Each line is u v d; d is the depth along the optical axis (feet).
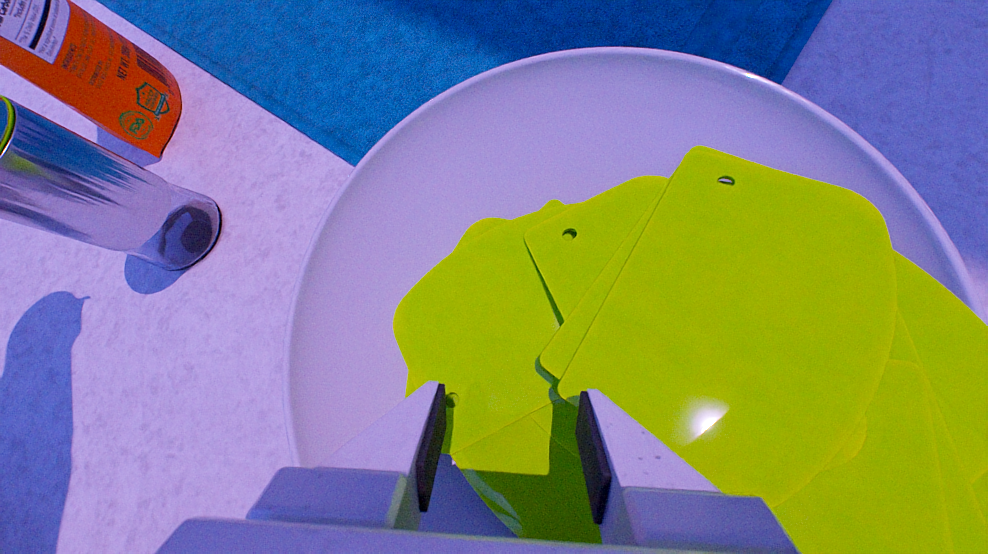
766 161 0.498
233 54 0.934
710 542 0.197
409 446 0.271
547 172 0.608
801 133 0.464
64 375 0.757
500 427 0.462
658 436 0.366
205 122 0.900
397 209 0.579
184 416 0.691
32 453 0.718
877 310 0.366
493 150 0.593
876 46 0.687
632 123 0.557
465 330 0.503
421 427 0.291
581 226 0.507
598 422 0.302
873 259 0.385
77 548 0.652
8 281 0.853
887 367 0.360
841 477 0.346
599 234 0.495
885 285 0.374
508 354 0.487
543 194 0.618
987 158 0.602
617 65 0.520
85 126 0.964
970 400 0.347
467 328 0.503
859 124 0.651
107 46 0.778
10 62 0.644
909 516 0.324
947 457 0.333
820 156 0.459
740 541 0.197
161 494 0.656
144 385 0.723
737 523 0.207
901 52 0.676
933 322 0.373
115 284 0.803
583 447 0.326
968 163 0.605
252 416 0.671
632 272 0.443
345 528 0.173
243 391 0.687
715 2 0.754
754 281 0.403
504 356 0.487
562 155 0.596
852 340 0.360
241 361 0.705
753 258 0.414
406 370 0.568
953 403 0.349
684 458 0.354
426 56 0.832
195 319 0.747
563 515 0.444
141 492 0.663
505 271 0.521
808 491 0.350
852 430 0.334
